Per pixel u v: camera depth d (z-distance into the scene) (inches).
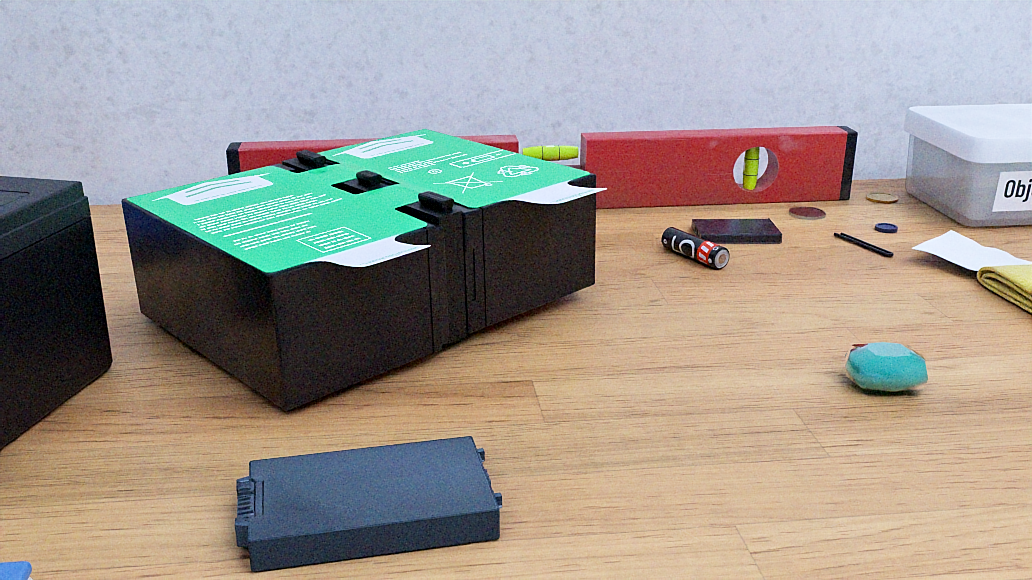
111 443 17.05
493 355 20.20
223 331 18.78
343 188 21.40
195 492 15.68
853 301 22.78
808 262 25.11
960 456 16.64
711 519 15.00
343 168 22.33
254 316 17.61
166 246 19.68
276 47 29.22
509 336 21.04
